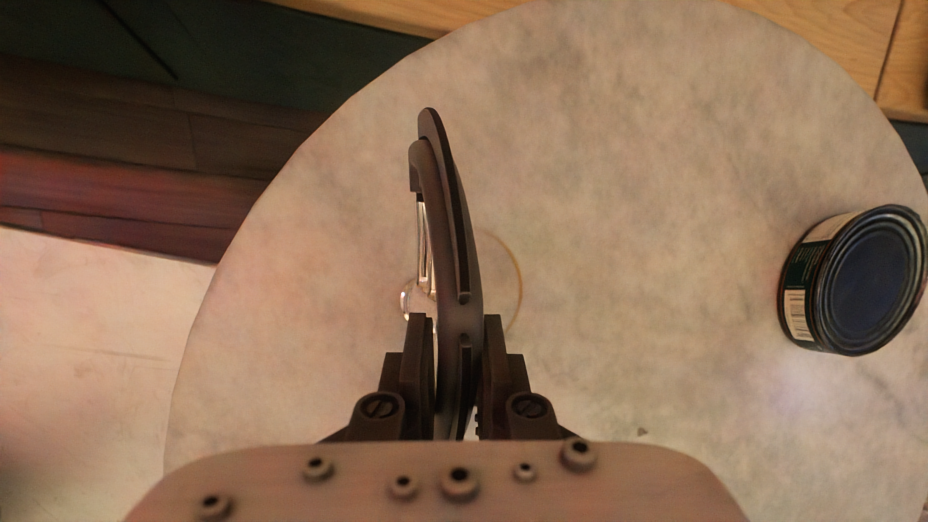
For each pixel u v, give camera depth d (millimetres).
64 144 744
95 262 305
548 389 280
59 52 613
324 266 228
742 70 256
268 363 234
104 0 502
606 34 233
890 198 307
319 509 64
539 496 69
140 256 310
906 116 644
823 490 370
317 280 229
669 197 266
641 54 240
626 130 249
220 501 62
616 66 238
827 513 379
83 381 322
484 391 116
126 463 343
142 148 768
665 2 236
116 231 789
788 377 328
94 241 677
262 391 237
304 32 511
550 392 281
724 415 322
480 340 123
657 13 237
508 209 244
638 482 74
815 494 369
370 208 226
